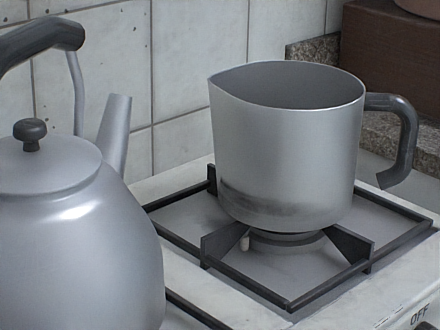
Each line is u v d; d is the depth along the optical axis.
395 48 0.979
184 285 0.647
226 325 0.586
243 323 0.602
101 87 0.815
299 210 0.666
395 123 0.958
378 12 0.983
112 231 0.499
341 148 0.655
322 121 0.632
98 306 0.484
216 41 0.912
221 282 0.652
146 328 0.524
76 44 0.524
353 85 0.706
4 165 0.491
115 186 0.519
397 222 0.761
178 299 0.615
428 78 0.955
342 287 0.660
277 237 0.708
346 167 0.671
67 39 0.510
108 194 0.508
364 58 1.020
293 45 1.002
